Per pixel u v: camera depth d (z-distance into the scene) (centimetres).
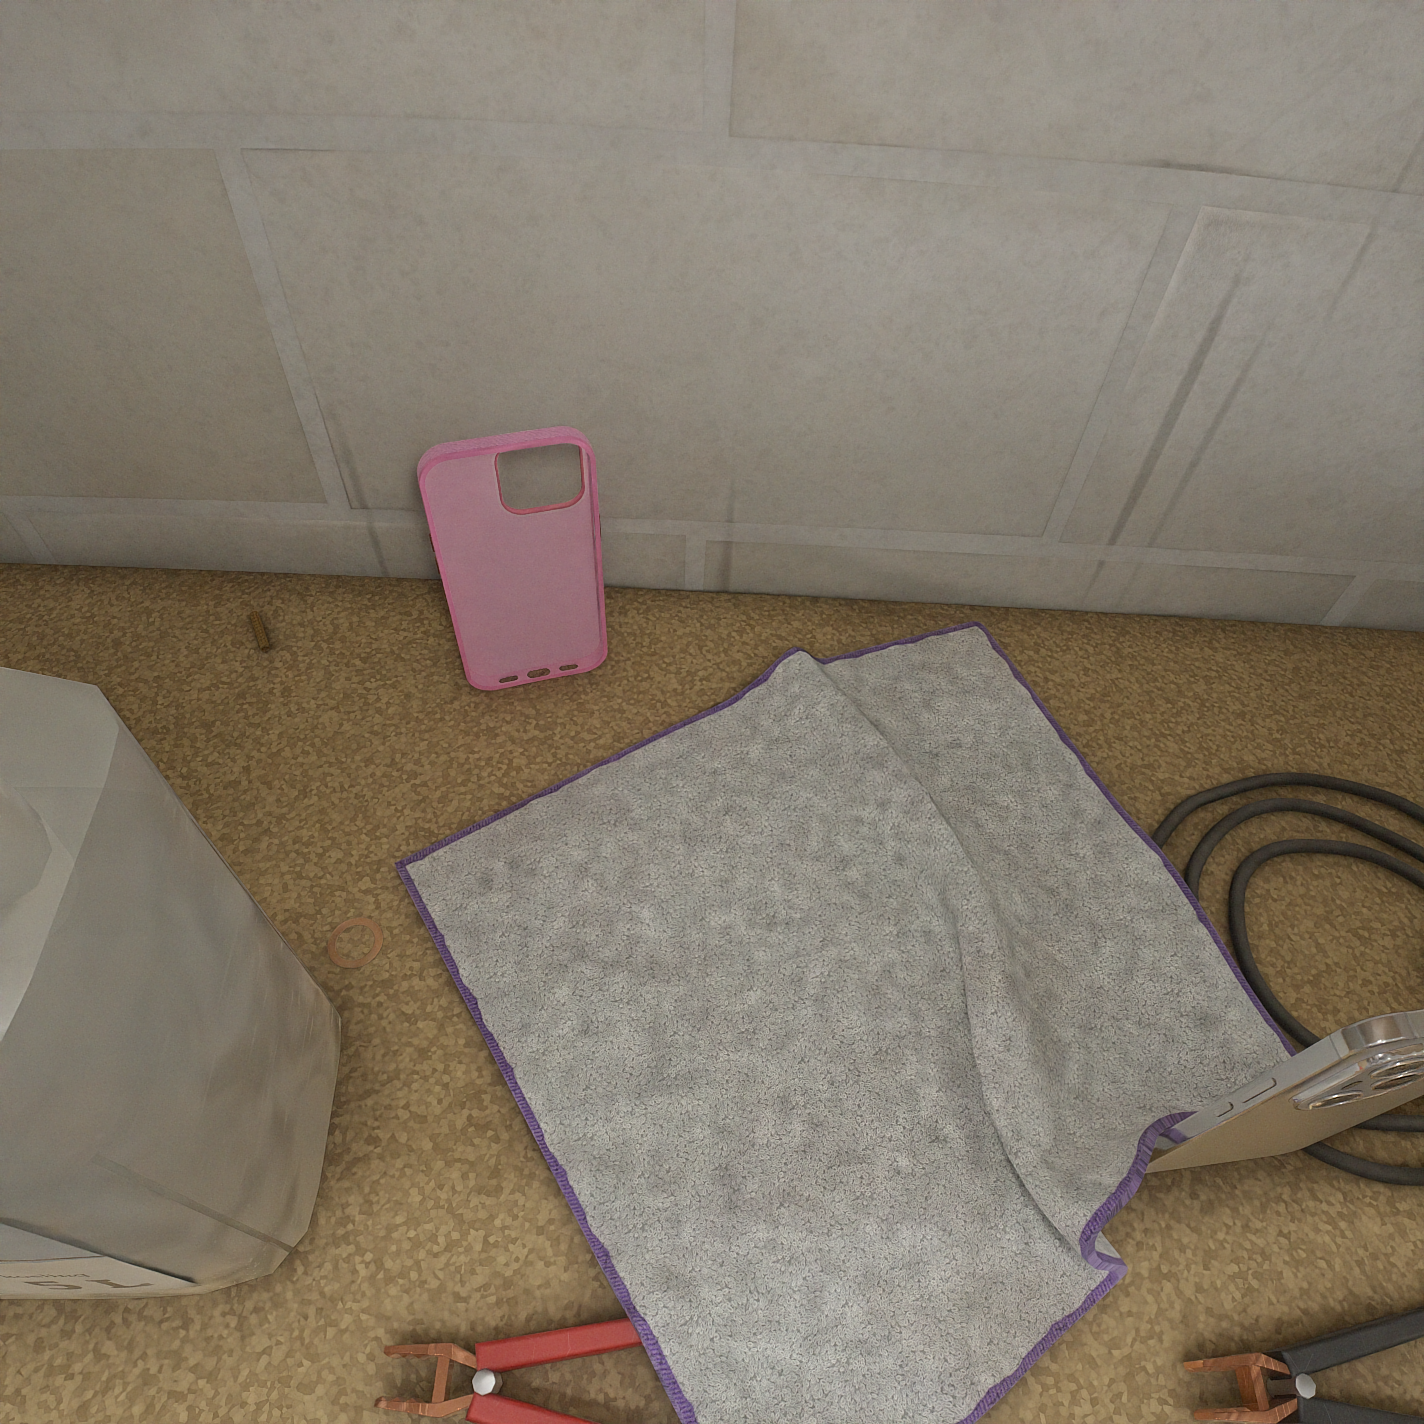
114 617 51.2
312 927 40.5
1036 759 47.6
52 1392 29.4
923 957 39.8
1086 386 44.0
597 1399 30.4
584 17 32.5
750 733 47.3
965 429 46.1
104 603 51.9
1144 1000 39.5
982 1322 31.6
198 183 37.2
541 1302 32.1
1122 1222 34.5
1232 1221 34.6
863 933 40.1
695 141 35.9
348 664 49.9
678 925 40.7
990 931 37.9
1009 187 37.0
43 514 51.5
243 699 48.1
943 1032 37.8
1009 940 39.1
